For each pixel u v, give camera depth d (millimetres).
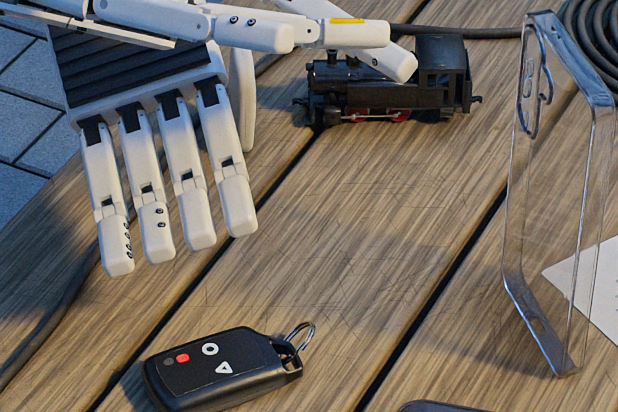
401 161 1006
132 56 895
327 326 909
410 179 995
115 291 928
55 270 939
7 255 948
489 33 1089
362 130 1027
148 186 886
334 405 869
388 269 941
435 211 975
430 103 1016
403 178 995
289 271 939
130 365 905
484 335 905
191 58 888
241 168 870
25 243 955
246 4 1119
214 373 863
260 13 794
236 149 875
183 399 852
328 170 1000
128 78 890
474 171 1000
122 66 892
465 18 1109
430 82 1034
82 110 893
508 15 1111
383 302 922
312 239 958
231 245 954
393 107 1017
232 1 1121
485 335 905
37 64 2022
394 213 973
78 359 891
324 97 1028
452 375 884
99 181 881
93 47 897
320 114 1038
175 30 722
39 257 946
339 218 970
